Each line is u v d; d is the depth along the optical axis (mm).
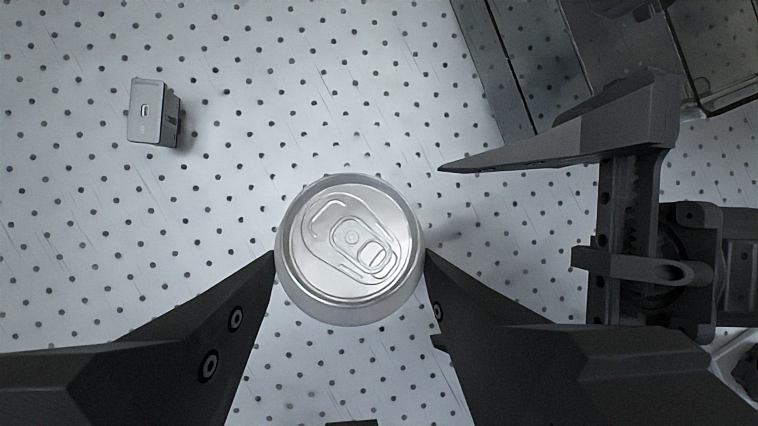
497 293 90
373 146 304
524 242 320
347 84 301
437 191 311
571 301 326
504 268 318
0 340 272
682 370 54
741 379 326
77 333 278
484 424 84
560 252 328
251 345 100
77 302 278
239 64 291
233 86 291
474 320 86
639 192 121
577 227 326
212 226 290
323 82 299
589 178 327
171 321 72
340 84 301
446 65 315
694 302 108
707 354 52
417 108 308
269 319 295
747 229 111
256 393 294
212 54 289
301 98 297
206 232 289
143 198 283
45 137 275
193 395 70
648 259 111
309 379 299
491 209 317
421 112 309
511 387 71
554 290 324
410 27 307
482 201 316
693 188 340
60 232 277
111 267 281
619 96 115
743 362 332
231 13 290
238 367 91
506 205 318
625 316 132
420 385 310
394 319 307
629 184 127
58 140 276
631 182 131
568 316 326
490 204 316
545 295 323
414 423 310
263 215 294
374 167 304
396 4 306
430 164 310
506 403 73
